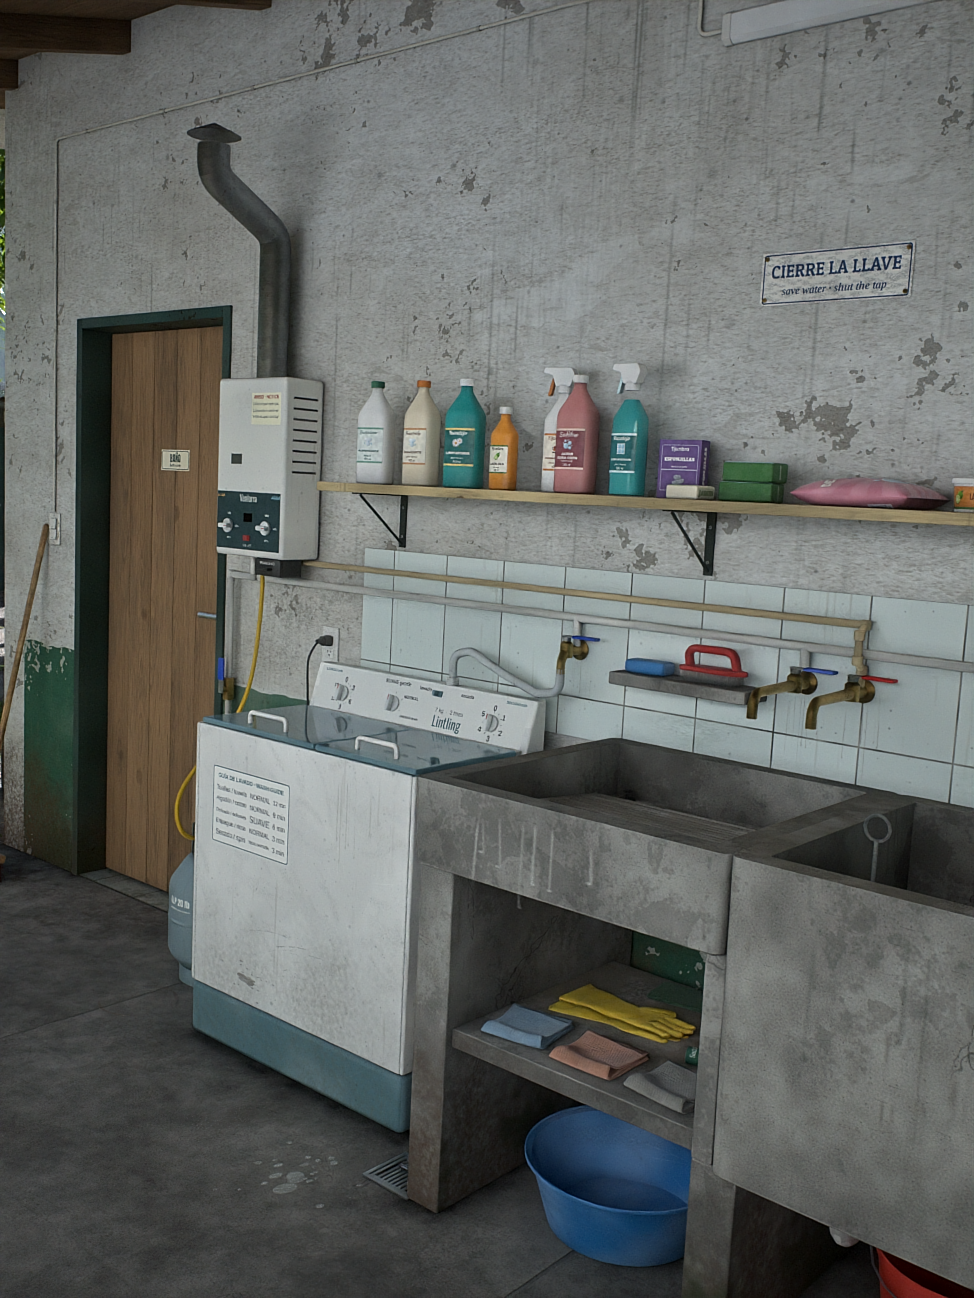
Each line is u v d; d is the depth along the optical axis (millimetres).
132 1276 2392
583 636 3068
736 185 2797
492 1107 2746
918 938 1894
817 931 2001
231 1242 2514
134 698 4631
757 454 2805
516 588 3232
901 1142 1934
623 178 2988
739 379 2822
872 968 1945
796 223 2711
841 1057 1990
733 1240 2186
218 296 3998
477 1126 2714
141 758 4626
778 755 2804
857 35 2598
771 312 2761
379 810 2899
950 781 2557
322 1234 2555
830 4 2604
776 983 2056
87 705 4690
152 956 3987
